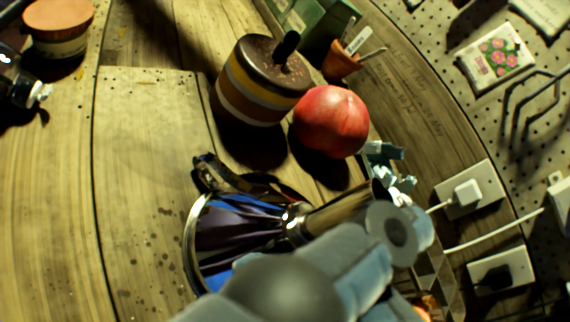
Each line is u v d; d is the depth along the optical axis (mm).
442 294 216
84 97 154
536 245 220
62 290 90
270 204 141
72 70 155
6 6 119
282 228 128
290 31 186
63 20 124
